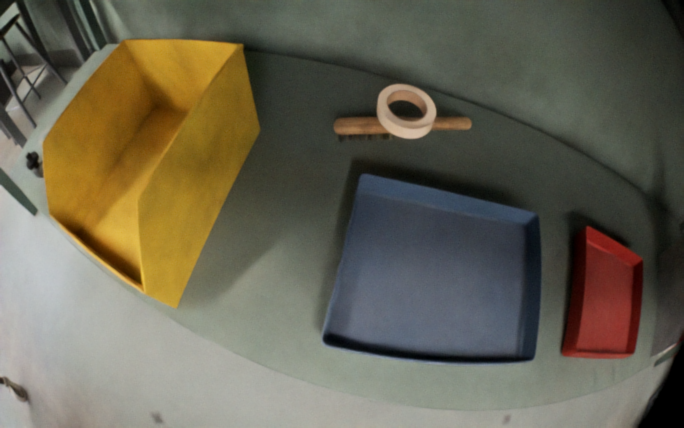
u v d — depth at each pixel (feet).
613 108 1.329
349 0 1.908
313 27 2.209
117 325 1.821
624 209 1.392
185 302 1.400
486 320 1.232
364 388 1.145
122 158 1.906
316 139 1.904
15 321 1.642
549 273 1.304
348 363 1.221
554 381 0.914
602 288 1.115
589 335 0.975
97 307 1.885
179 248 1.329
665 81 0.613
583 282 1.088
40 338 1.622
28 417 0.997
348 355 1.242
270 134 1.944
